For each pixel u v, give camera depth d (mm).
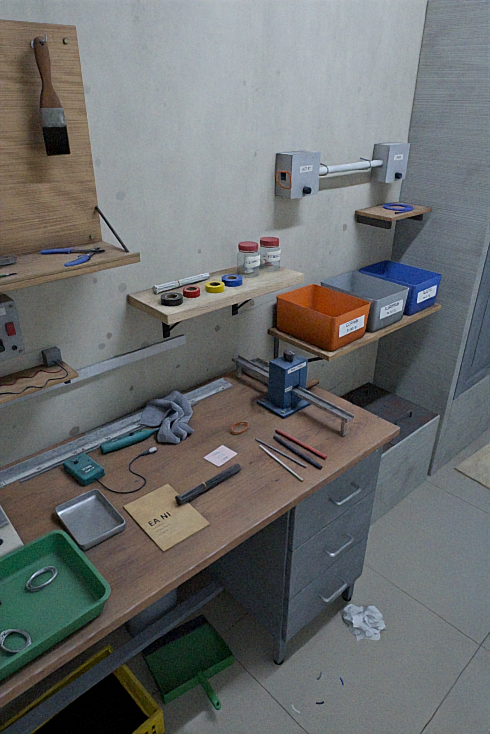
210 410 1615
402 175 2024
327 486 1421
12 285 1046
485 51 1778
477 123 1869
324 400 1539
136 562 1096
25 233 1202
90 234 1310
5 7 1032
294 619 1590
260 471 1361
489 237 2001
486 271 2090
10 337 1220
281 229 1786
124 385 1572
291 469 1369
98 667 1542
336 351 1762
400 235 2242
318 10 1556
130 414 1588
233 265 1696
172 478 1333
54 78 1126
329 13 1588
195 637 1778
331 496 1459
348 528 1617
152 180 1388
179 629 1806
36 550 1083
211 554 1119
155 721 1453
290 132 1655
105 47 1186
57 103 1107
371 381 2614
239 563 1662
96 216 1303
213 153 1487
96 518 1204
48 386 1277
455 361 2236
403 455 2206
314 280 2010
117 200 1341
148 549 1128
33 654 897
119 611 994
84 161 1234
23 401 1366
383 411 2342
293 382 1586
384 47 1805
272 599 1575
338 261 2070
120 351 1517
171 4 1253
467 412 2558
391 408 2364
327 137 1775
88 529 1174
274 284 1566
